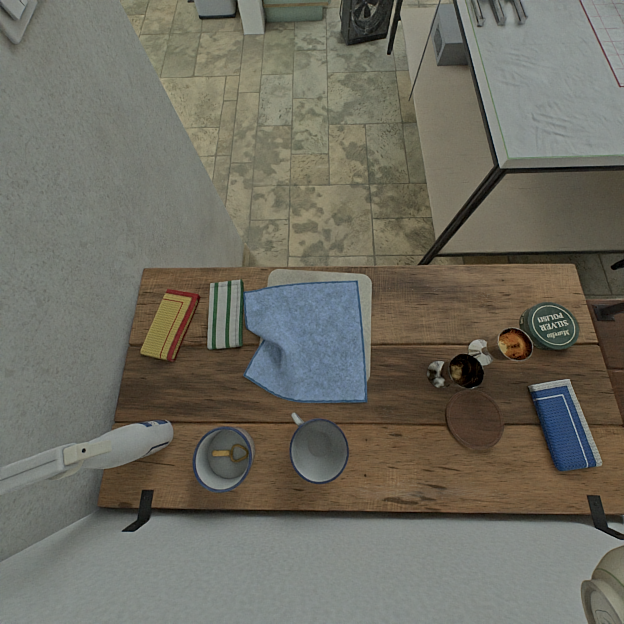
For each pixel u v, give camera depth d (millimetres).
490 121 781
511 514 466
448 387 487
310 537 391
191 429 479
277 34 2016
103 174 497
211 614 256
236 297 535
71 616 253
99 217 487
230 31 2043
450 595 280
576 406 458
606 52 814
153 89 650
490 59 821
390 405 481
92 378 470
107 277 505
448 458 454
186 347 521
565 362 494
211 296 536
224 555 348
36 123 379
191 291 555
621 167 758
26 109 366
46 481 390
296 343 507
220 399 492
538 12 876
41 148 385
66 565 327
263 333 506
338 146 1695
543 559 341
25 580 301
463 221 993
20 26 351
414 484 445
